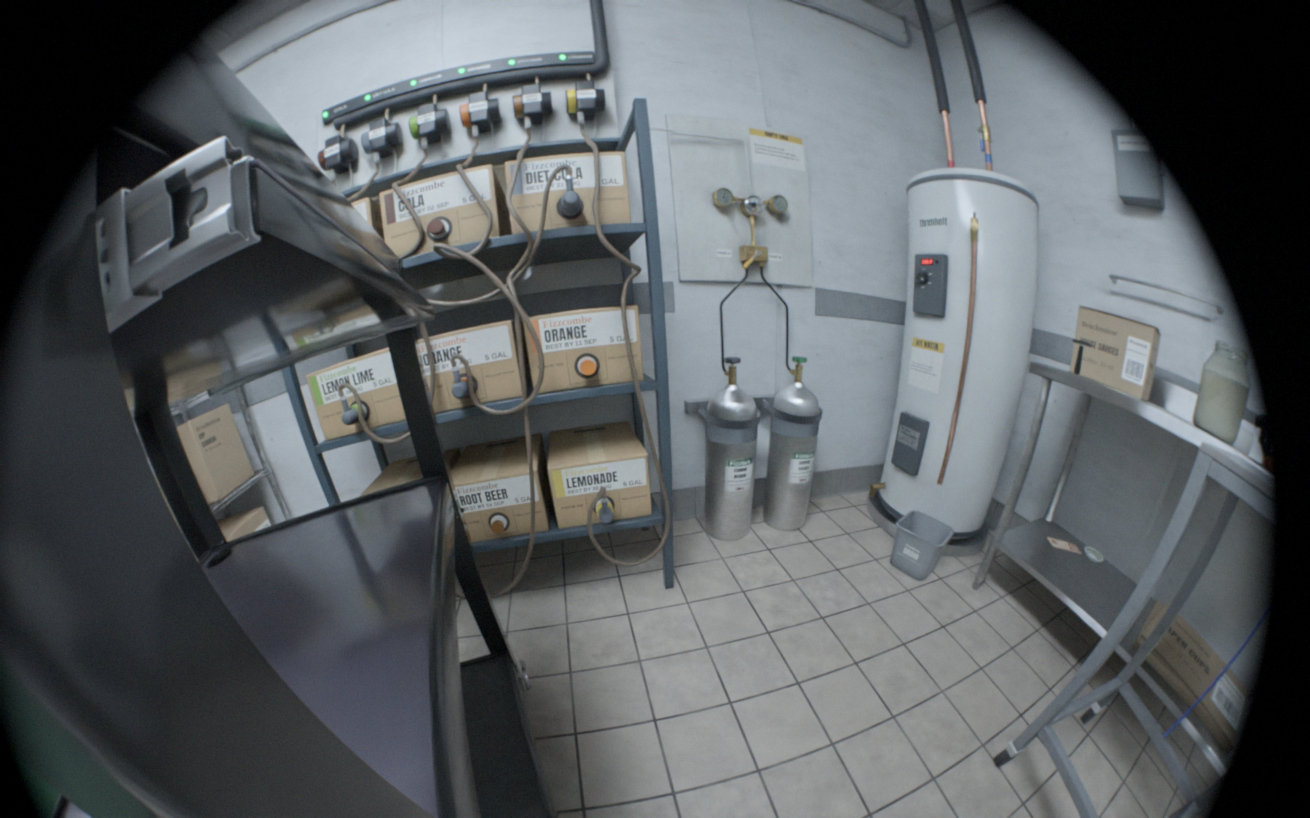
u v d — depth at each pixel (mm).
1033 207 552
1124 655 458
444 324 1171
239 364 215
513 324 887
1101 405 715
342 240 97
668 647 1117
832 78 753
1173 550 204
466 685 809
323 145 654
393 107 635
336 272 101
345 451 1329
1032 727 489
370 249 272
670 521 1200
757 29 634
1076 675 399
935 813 543
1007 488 1295
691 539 1601
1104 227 405
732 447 1346
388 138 677
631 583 1391
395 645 304
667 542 1240
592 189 703
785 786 705
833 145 943
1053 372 621
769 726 848
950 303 926
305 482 1350
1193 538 367
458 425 1379
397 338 515
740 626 1158
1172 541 206
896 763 681
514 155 818
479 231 715
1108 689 432
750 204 1018
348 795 88
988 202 624
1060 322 794
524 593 1386
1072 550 840
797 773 726
